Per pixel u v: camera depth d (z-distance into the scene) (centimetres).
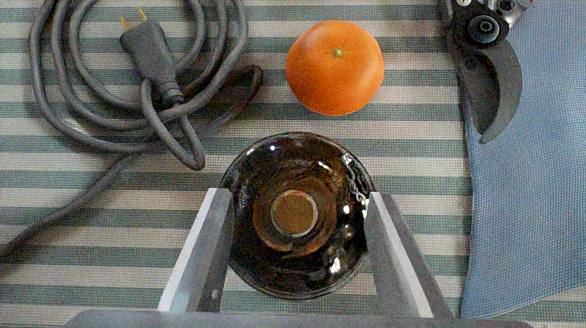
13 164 19.5
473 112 17.7
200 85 19.4
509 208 17.8
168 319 6.3
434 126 18.9
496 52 17.6
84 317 6.3
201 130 18.8
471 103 17.8
